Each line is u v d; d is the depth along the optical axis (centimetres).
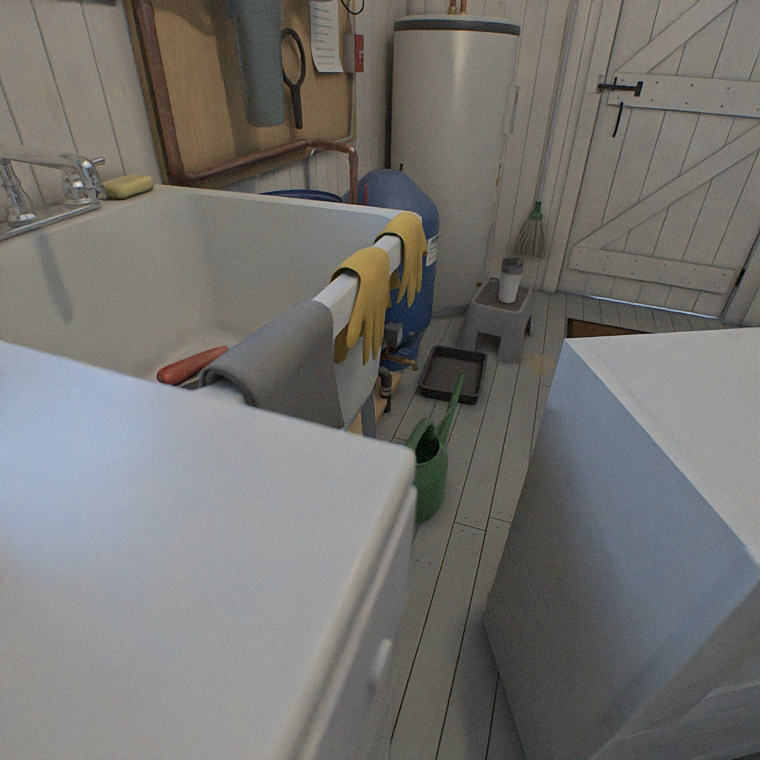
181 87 92.5
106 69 77.9
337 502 18.7
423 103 177.3
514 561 83.3
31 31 65.2
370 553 17.0
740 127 189.4
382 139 210.8
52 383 24.8
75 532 17.0
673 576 43.1
